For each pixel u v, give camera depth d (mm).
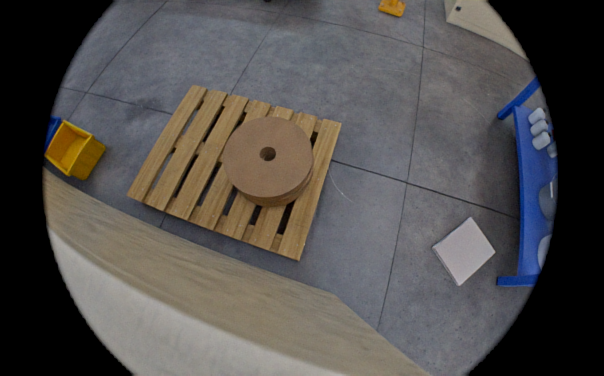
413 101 1540
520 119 1293
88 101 1560
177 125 1292
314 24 1834
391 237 1207
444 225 1228
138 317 203
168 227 1220
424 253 1175
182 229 1217
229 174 994
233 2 1970
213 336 200
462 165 1364
